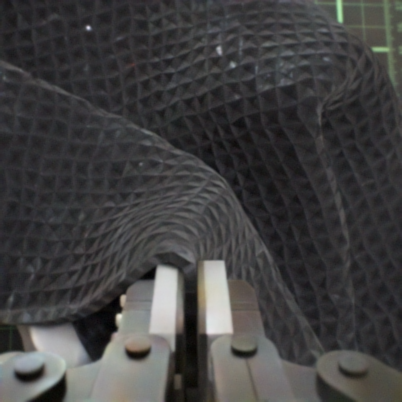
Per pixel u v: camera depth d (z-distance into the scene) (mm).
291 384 105
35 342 182
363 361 101
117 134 197
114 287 151
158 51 210
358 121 207
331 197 191
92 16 212
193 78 198
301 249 197
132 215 174
